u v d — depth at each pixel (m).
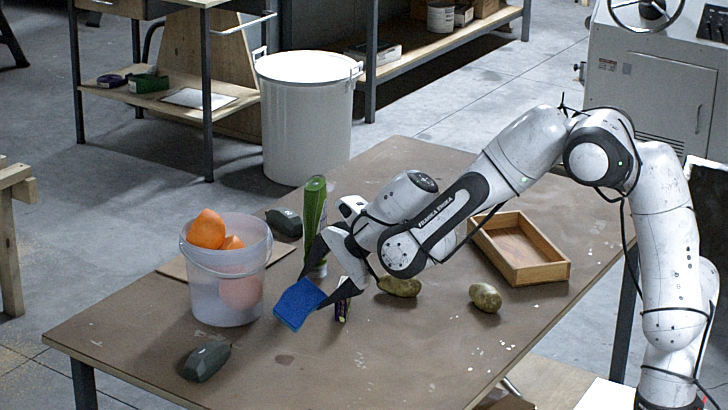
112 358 2.457
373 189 3.295
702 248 4.038
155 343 2.519
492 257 2.888
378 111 6.206
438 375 2.436
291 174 5.255
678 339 1.984
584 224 3.120
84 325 2.577
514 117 6.179
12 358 3.911
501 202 2.121
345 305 2.604
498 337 2.580
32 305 4.247
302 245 2.968
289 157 5.221
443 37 6.727
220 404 2.317
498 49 7.291
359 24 6.813
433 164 3.471
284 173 5.267
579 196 3.287
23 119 6.003
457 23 6.929
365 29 6.883
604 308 4.339
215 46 5.687
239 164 5.508
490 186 2.074
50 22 7.682
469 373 2.445
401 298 2.732
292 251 2.933
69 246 4.692
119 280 4.445
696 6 4.786
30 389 3.745
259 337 2.556
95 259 4.596
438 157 3.521
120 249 4.681
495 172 2.075
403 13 7.215
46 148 5.643
